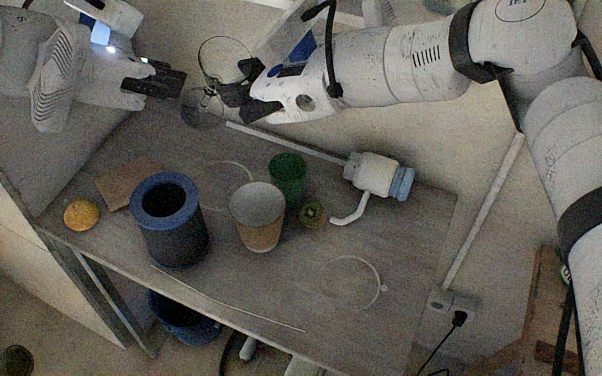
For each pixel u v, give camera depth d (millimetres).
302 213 946
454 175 989
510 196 961
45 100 346
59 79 342
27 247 1143
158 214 901
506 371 1513
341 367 773
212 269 891
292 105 471
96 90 405
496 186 943
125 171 1040
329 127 1046
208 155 1075
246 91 518
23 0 773
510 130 847
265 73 501
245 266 896
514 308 1235
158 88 455
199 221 850
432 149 964
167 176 848
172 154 1077
